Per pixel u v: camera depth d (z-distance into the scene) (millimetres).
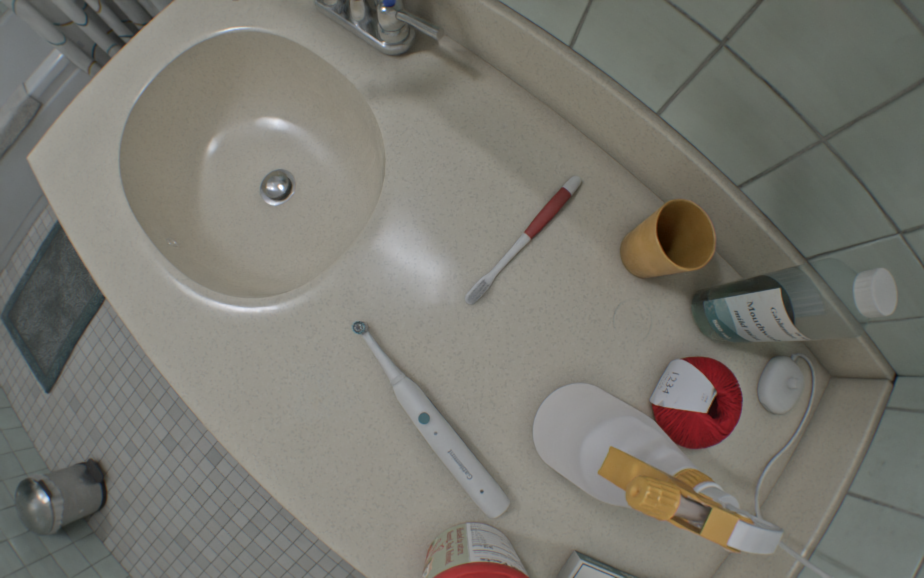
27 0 718
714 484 182
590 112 401
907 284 235
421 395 362
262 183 560
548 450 326
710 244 332
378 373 382
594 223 419
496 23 385
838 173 235
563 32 347
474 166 427
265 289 482
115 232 401
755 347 397
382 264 404
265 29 463
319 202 568
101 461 1076
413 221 413
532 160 431
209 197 557
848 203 244
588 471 257
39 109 1005
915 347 261
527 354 390
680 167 364
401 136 432
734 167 321
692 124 323
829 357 373
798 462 354
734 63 244
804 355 389
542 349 392
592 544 352
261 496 1094
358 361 384
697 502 142
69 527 940
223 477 1099
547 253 411
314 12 467
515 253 404
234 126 579
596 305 402
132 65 449
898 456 247
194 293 391
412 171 424
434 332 392
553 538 353
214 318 386
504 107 444
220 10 468
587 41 336
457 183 423
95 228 401
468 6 389
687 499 141
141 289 389
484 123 438
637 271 392
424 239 410
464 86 448
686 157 347
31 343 1131
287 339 385
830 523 272
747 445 374
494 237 413
